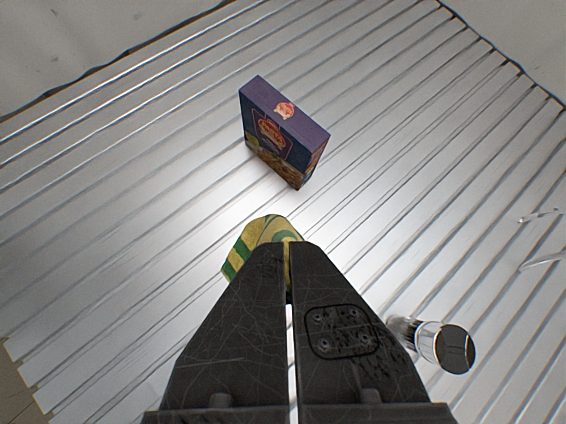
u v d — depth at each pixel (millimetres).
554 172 462
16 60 360
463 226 416
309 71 484
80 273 346
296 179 372
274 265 102
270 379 64
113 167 392
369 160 434
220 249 372
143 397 314
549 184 454
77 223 370
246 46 483
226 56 470
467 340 256
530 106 502
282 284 93
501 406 345
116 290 355
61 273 344
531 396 354
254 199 397
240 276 97
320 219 398
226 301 87
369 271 382
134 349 328
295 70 474
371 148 455
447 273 404
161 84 440
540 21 462
